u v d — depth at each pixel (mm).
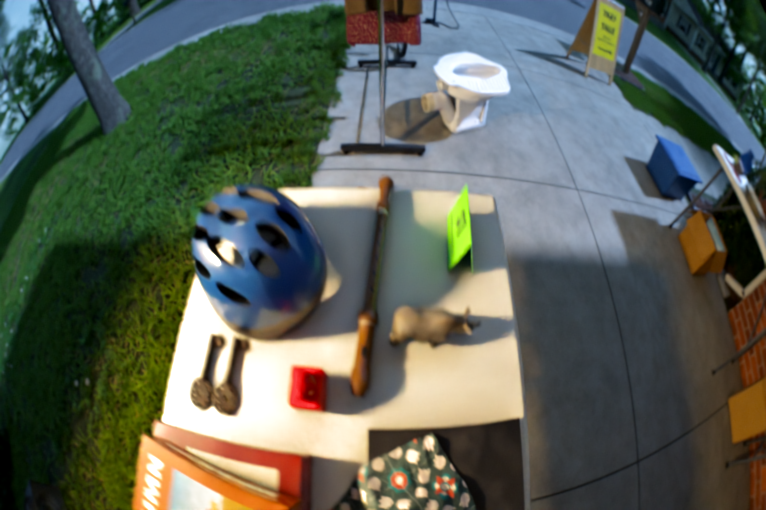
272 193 376
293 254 340
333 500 306
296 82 2126
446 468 296
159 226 1423
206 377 370
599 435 902
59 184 2000
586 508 768
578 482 828
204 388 361
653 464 769
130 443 880
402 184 1546
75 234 1531
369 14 1311
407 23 1354
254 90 2115
